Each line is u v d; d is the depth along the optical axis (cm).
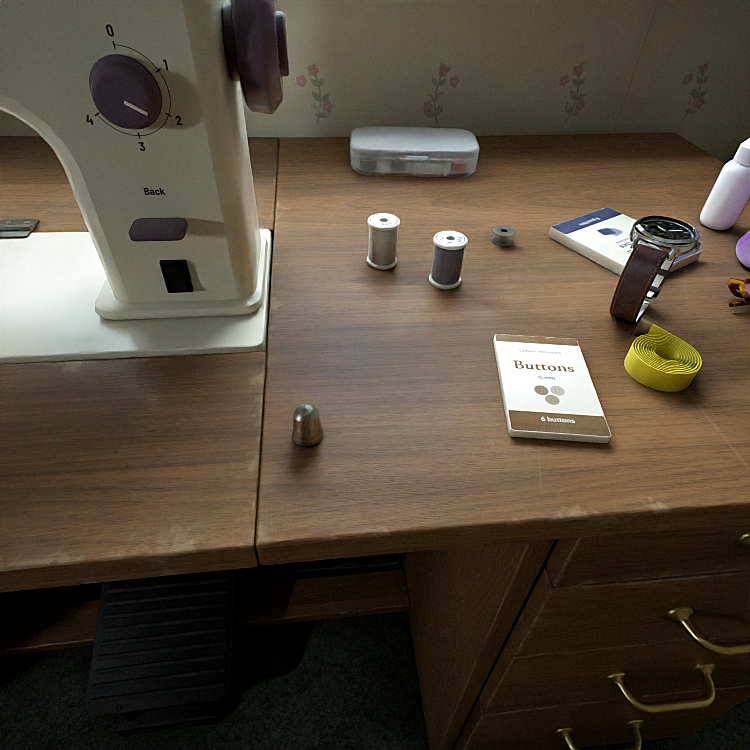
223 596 85.0
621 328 40.2
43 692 86.3
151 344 36.7
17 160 60.5
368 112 70.7
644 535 34.0
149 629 82.2
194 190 33.5
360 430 31.7
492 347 38.1
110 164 31.9
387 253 44.7
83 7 26.8
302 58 65.6
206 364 35.8
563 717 63.4
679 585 40.2
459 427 32.2
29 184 56.0
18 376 34.4
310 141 68.7
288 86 67.5
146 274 37.1
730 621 46.7
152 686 78.8
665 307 42.5
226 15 30.7
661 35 68.7
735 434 32.4
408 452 30.6
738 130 78.5
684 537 34.8
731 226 52.6
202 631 82.2
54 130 30.4
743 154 48.6
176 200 33.8
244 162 37.3
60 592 98.2
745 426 33.0
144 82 28.3
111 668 79.3
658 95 73.7
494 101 71.6
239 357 36.4
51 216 50.9
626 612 42.8
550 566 38.3
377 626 95.1
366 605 92.8
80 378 34.4
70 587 99.0
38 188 55.3
